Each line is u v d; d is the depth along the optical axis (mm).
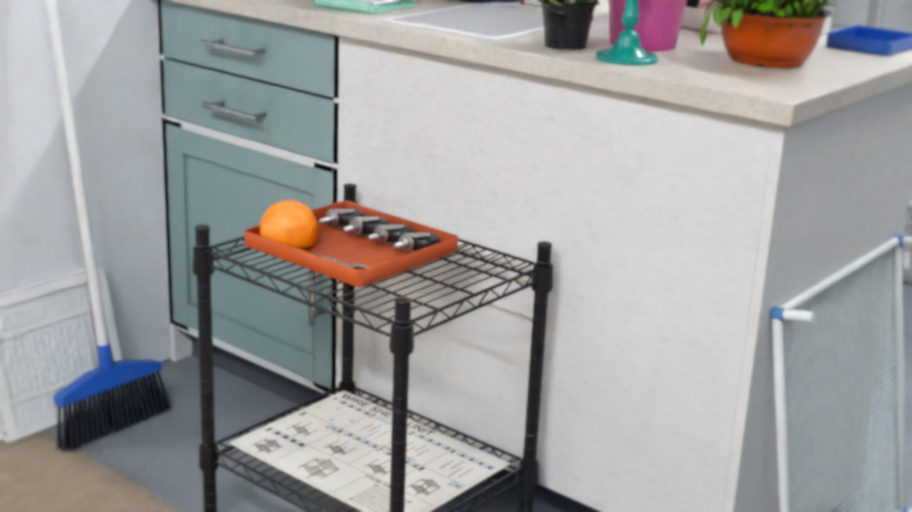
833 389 2176
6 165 2528
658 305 2055
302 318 2656
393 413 1915
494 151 2199
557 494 2483
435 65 2238
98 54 2631
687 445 2085
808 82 1931
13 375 2580
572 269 2151
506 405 2327
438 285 2365
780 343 1973
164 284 2929
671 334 2052
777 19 1971
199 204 2789
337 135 2442
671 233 2006
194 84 2686
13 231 2579
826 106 1880
